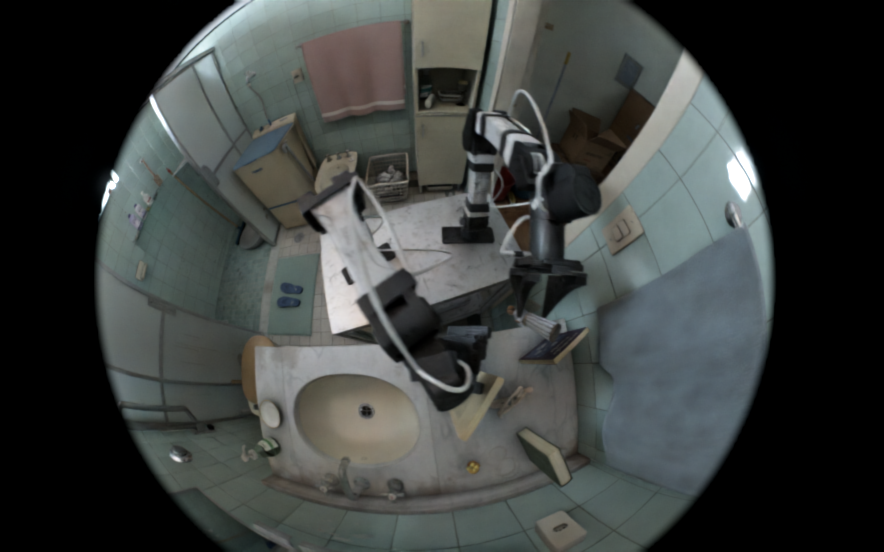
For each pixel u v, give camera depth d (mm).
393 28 578
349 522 252
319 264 1552
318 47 566
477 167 480
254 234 1648
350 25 512
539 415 491
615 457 234
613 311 342
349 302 657
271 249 1587
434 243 743
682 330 155
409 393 516
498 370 543
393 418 618
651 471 114
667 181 187
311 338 1342
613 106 998
